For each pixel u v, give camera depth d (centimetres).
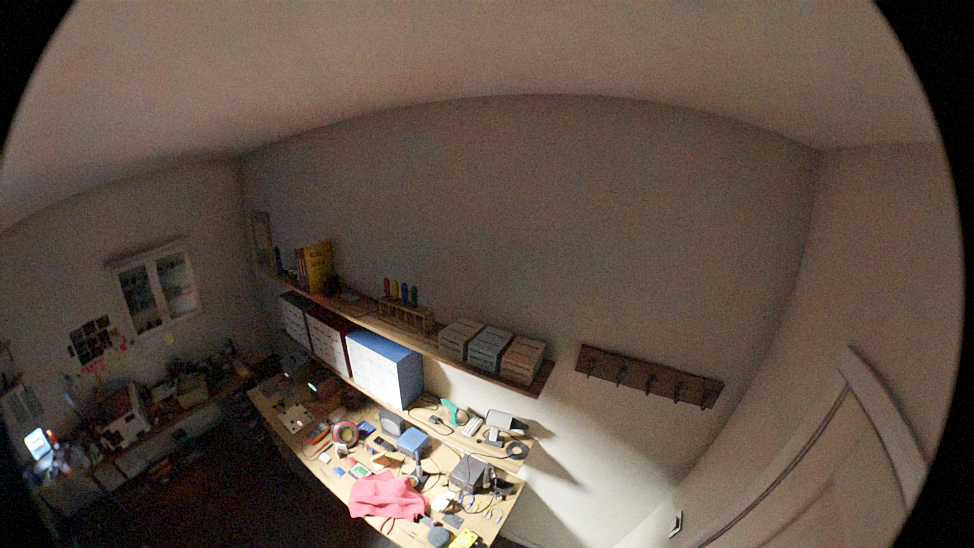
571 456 103.1
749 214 50.6
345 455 126.5
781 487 27.9
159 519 82.9
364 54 42.6
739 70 24.4
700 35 21.1
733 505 40.6
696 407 71.4
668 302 69.2
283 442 139.0
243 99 52.8
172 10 9.5
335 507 156.1
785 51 13.2
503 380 84.2
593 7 23.8
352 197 119.0
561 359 92.2
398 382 113.7
